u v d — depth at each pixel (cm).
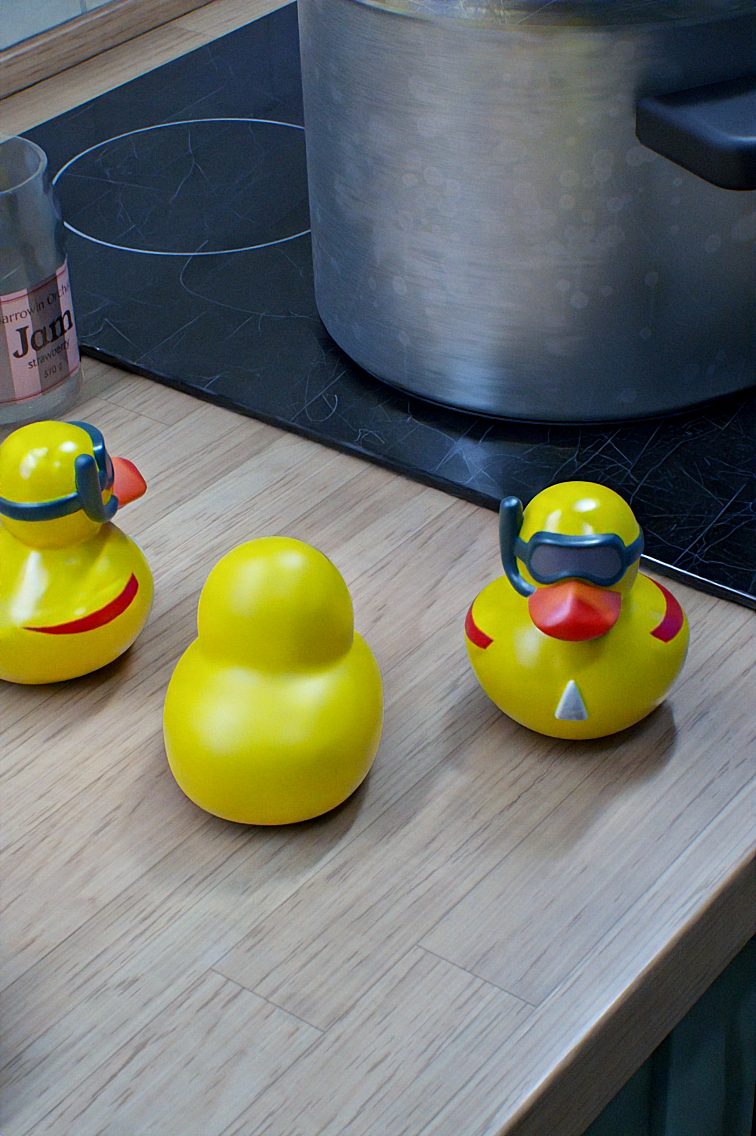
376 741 67.0
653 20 73.7
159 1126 57.2
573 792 67.4
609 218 78.5
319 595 65.6
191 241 98.4
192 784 65.5
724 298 81.7
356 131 81.2
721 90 75.4
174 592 77.0
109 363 90.5
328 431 84.4
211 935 62.9
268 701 64.9
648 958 61.5
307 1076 58.4
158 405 87.7
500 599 68.7
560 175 77.6
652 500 79.6
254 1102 57.7
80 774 69.0
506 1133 56.7
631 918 62.8
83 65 117.8
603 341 81.4
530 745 69.4
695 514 78.7
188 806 67.6
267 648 65.3
